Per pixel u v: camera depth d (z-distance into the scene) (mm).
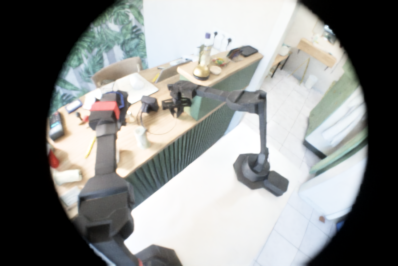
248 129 920
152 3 1322
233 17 947
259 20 854
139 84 837
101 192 236
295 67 3107
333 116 1461
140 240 485
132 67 1060
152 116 776
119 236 201
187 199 608
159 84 947
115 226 186
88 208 211
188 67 672
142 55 1872
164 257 462
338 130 1362
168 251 476
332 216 1277
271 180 675
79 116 625
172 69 854
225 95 513
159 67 1051
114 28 1361
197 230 544
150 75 989
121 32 1454
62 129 599
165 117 788
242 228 576
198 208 595
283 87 2773
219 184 674
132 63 1041
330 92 1820
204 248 510
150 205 566
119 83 870
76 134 624
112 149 293
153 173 800
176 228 535
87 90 1562
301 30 2591
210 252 505
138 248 468
